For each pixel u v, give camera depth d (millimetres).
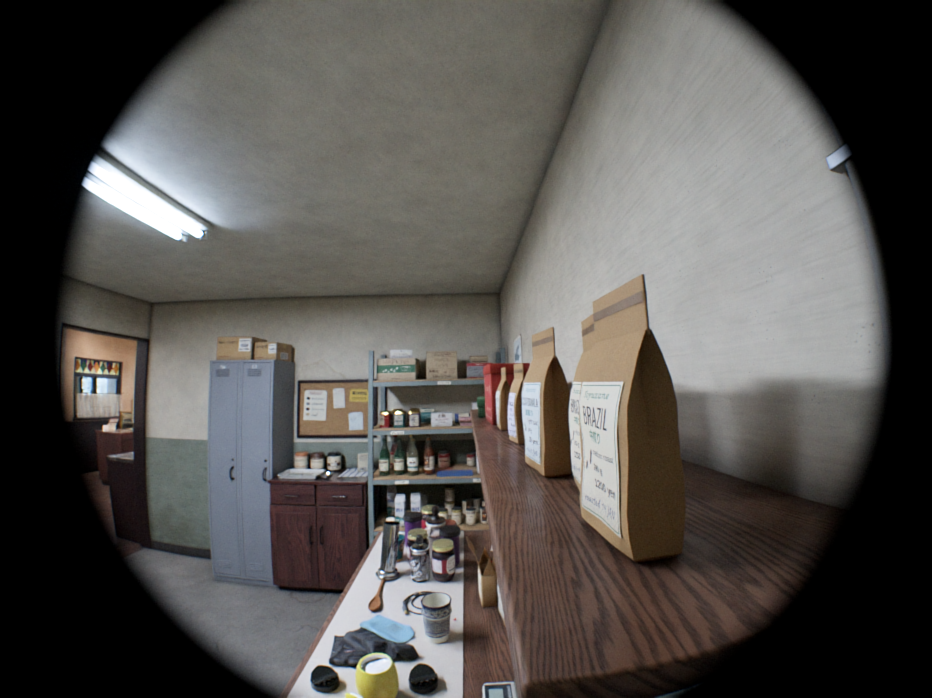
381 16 725
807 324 315
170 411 3064
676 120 515
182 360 3132
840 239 270
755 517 278
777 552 211
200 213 1576
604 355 297
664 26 505
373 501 2599
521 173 1399
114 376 5942
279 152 1195
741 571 197
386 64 865
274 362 2788
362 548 2527
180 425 3050
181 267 2285
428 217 1760
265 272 2503
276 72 853
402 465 2722
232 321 3193
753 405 390
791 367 335
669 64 512
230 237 1873
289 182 1391
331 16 711
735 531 257
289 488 2574
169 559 2738
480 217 1774
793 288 331
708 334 474
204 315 3194
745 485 368
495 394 1062
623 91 684
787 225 332
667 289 576
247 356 2839
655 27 532
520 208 1690
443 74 909
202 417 3067
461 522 2681
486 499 391
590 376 306
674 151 530
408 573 1233
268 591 2471
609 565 228
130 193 1196
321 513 2554
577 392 393
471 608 1020
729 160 411
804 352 319
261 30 717
